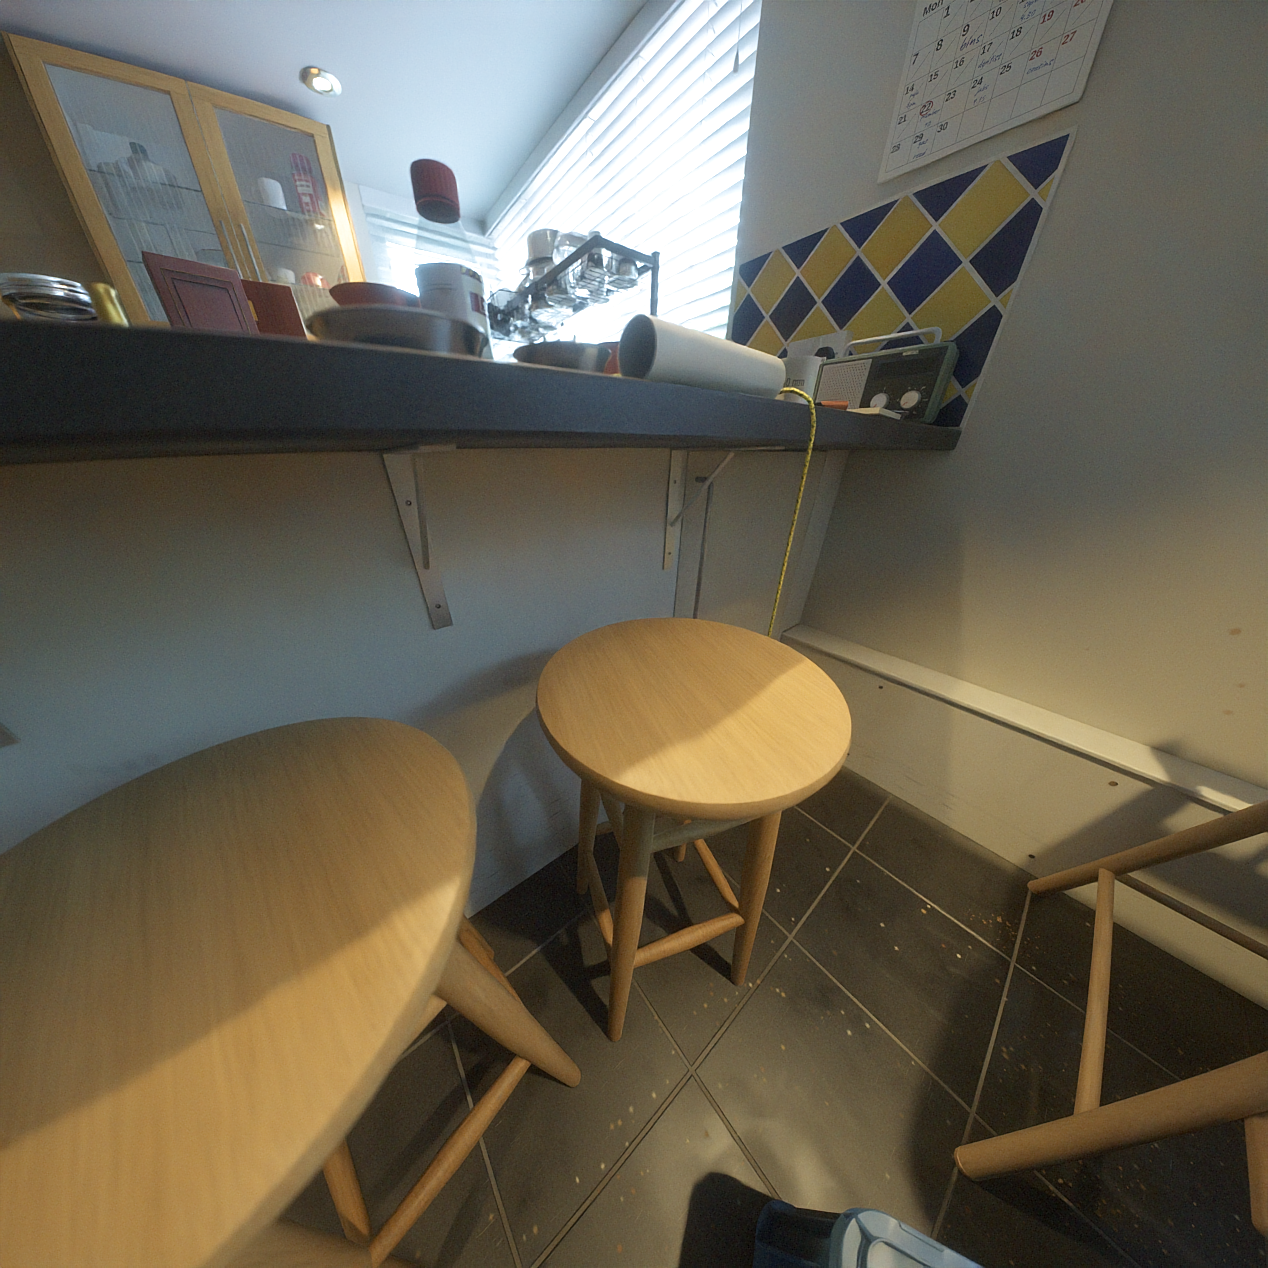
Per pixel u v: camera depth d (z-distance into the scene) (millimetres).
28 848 200
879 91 642
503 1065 543
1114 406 565
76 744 284
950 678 865
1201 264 460
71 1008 141
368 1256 268
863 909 732
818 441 403
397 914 176
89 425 116
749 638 440
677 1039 568
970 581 790
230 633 320
